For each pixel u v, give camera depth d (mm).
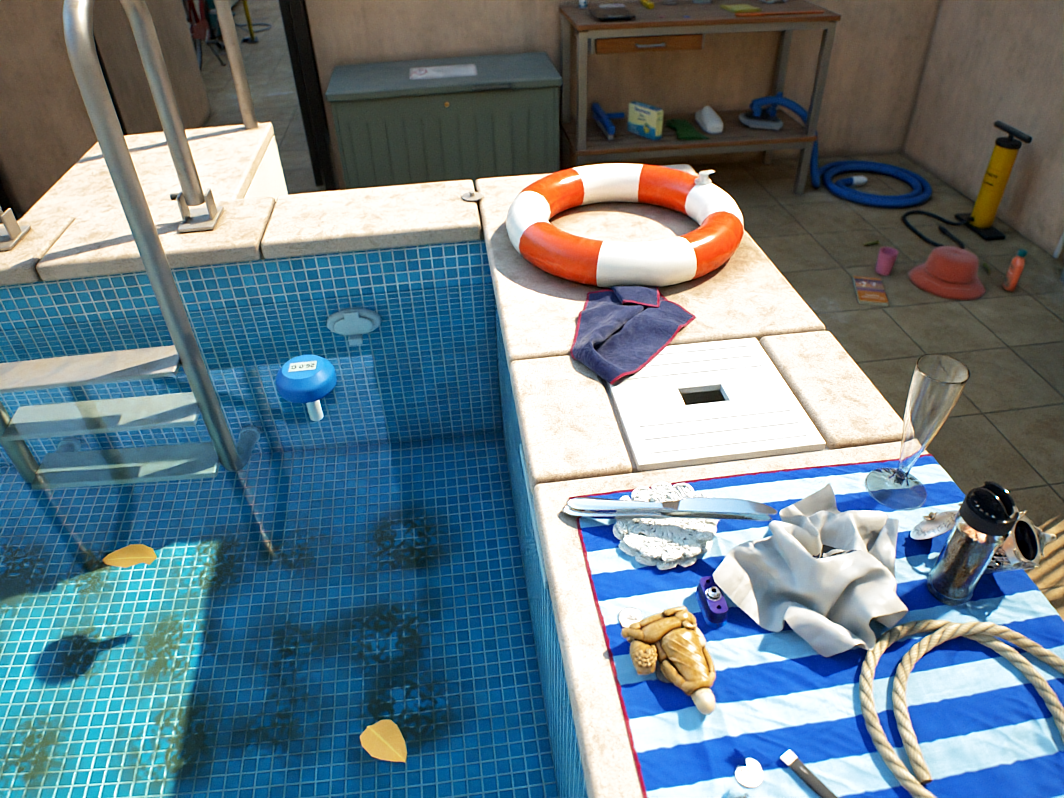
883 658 653
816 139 3504
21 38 3199
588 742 605
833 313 2789
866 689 618
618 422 948
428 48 3486
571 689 650
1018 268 2826
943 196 3644
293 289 1453
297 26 3259
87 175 1743
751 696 629
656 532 760
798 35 3669
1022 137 2996
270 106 5161
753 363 1022
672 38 3148
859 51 3756
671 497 793
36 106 3387
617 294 1143
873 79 3859
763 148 3510
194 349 1302
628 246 1152
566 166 3883
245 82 1901
